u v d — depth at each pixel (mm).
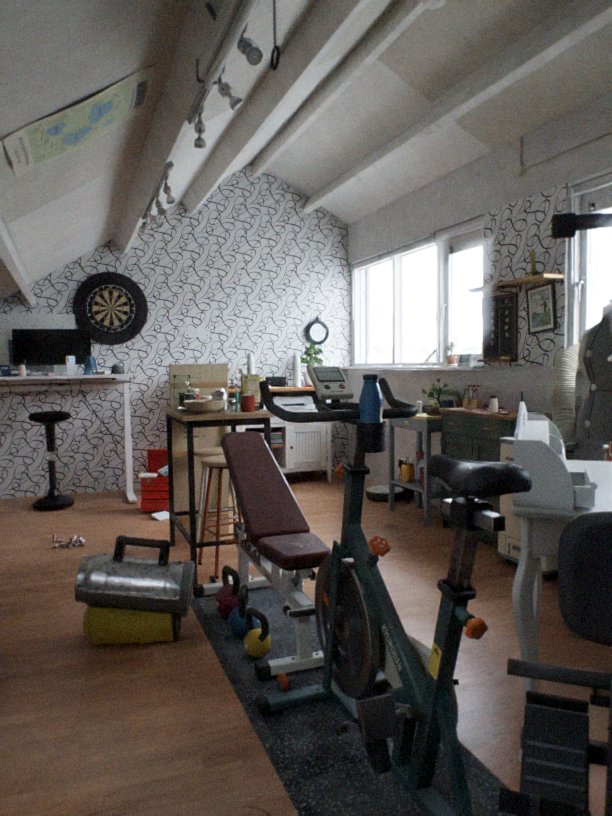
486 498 3961
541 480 1741
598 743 1167
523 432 2130
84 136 2636
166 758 1863
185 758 1863
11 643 2659
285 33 2885
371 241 6119
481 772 1762
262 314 6357
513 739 1931
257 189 6253
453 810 1610
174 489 4174
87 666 2451
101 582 2583
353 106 4606
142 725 2040
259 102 3646
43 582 3424
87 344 5642
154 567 2660
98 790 1719
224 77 3013
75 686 2295
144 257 5918
